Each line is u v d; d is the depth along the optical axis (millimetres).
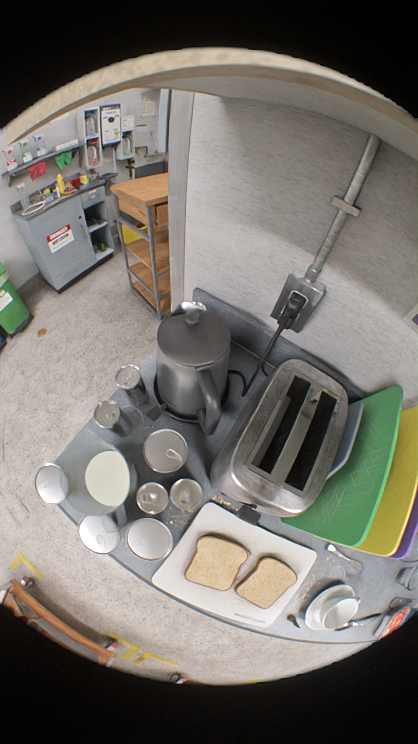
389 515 238
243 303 520
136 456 440
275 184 271
